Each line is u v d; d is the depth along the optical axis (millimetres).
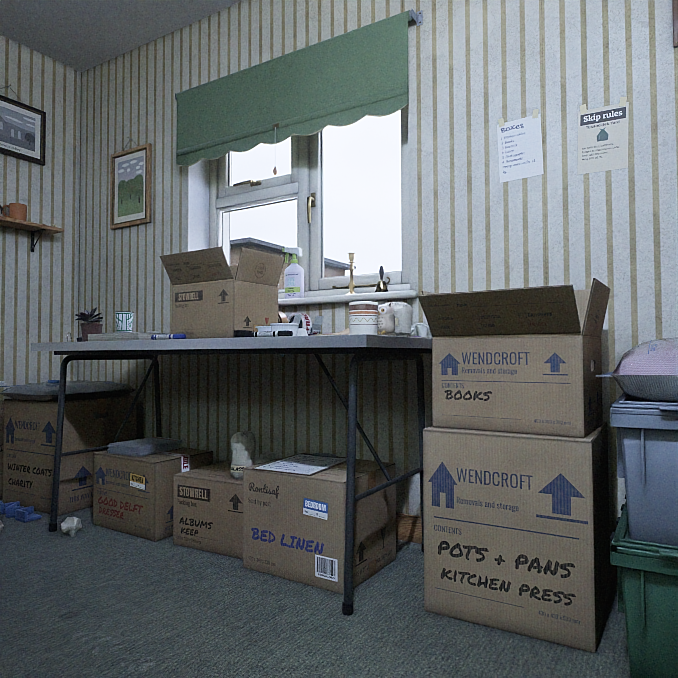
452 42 2067
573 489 1337
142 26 2828
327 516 1665
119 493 2223
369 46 2191
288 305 2413
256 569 1809
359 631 1413
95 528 2265
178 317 1948
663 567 1147
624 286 1746
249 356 2545
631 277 1736
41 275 3054
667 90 1698
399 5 2187
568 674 1220
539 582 1370
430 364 2080
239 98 2545
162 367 2848
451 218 2051
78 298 3239
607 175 1779
